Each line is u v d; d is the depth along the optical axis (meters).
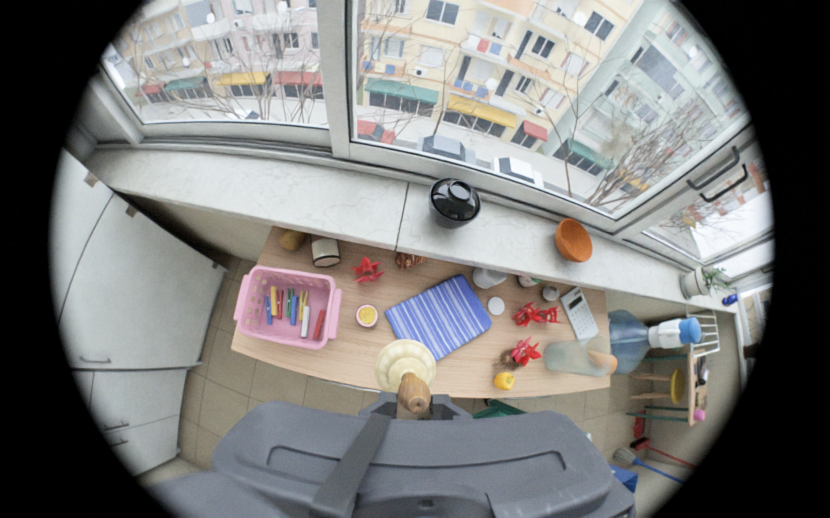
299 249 0.563
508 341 0.551
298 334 0.475
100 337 0.338
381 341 0.506
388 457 0.080
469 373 0.504
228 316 1.107
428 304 0.549
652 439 1.025
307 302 0.509
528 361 0.535
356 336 0.501
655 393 1.099
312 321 0.493
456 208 0.400
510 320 0.577
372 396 1.092
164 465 0.503
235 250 1.109
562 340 0.573
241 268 1.241
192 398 0.843
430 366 0.265
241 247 1.024
